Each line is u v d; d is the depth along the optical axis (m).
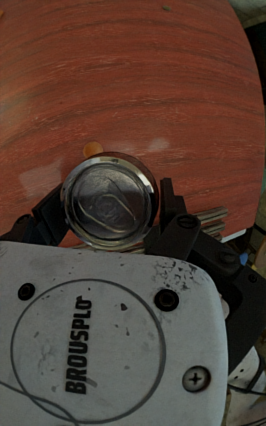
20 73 0.177
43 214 0.081
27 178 0.319
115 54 0.210
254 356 0.160
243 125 0.351
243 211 0.532
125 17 0.138
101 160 0.075
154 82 0.265
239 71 0.246
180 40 0.194
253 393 0.101
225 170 0.423
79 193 0.089
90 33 0.160
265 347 1.555
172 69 0.248
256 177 0.462
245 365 0.151
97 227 0.098
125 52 0.210
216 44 0.194
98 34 0.166
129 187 0.085
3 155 0.272
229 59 0.223
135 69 0.241
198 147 0.371
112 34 0.172
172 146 0.359
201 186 0.435
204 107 0.313
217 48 0.203
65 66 0.204
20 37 0.104
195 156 0.383
